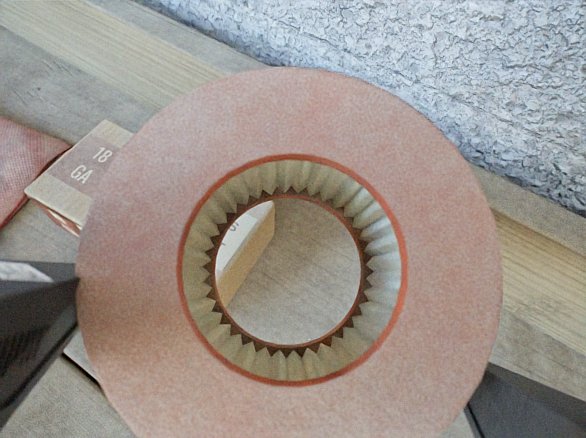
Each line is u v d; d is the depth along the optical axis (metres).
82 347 0.189
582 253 0.152
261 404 0.077
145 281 0.079
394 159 0.086
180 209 0.082
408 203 0.084
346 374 0.078
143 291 0.079
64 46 0.273
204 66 0.199
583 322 0.181
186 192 0.083
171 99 0.244
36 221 0.223
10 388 0.065
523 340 0.203
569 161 0.170
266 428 0.076
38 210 0.227
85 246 0.080
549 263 0.165
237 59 0.199
